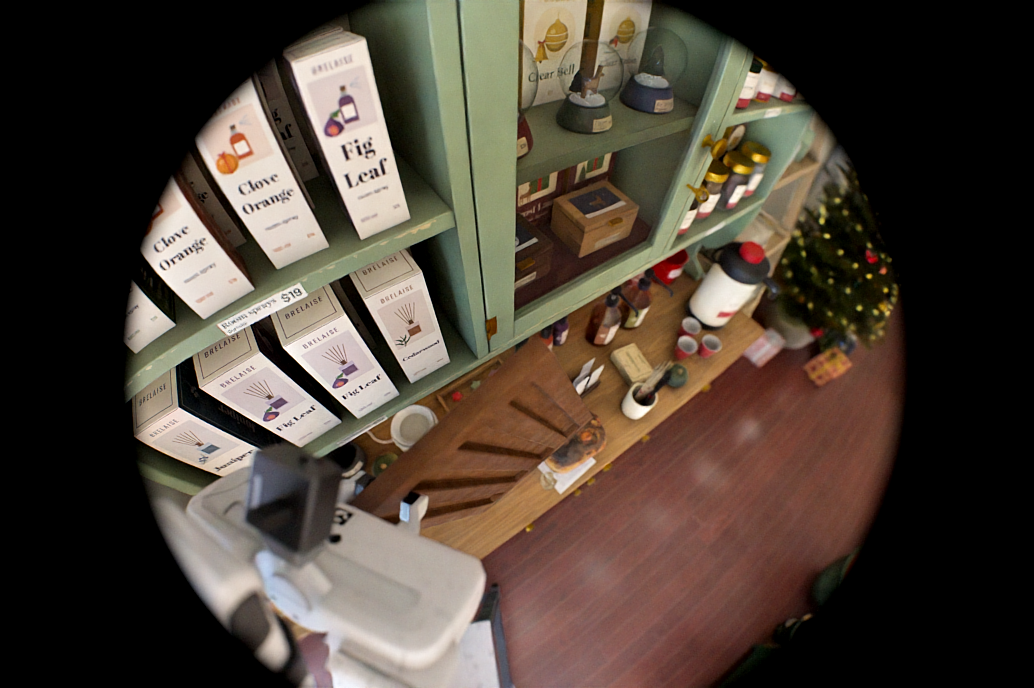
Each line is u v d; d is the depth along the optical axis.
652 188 0.643
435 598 0.179
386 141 0.253
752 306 1.611
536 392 0.318
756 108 0.502
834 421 1.838
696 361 1.028
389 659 0.152
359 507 0.254
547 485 0.842
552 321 0.640
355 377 0.448
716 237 1.035
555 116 0.435
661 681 1.247
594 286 0.634
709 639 1.324
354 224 0.291
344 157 0.243
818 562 1.457
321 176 0.363
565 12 0.361
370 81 0.213
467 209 0.334
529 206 0.618
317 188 0.351
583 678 1.265
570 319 1.098
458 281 0.440
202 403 0.348
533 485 0.844
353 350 0.409
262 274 0.288
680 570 1.476
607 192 0.623
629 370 0.969
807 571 1.441
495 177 0.323
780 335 1.905
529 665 1.292
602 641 1.338
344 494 0.261
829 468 1.699
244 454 0.419
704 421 1.839
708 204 0.726
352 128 0.231
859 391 1.938
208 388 0.321
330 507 0.164
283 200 0.249
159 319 0.244
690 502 1.628
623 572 1.476
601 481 1.679
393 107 0.319
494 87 0.253
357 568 0.188
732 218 0.804
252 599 0.106
